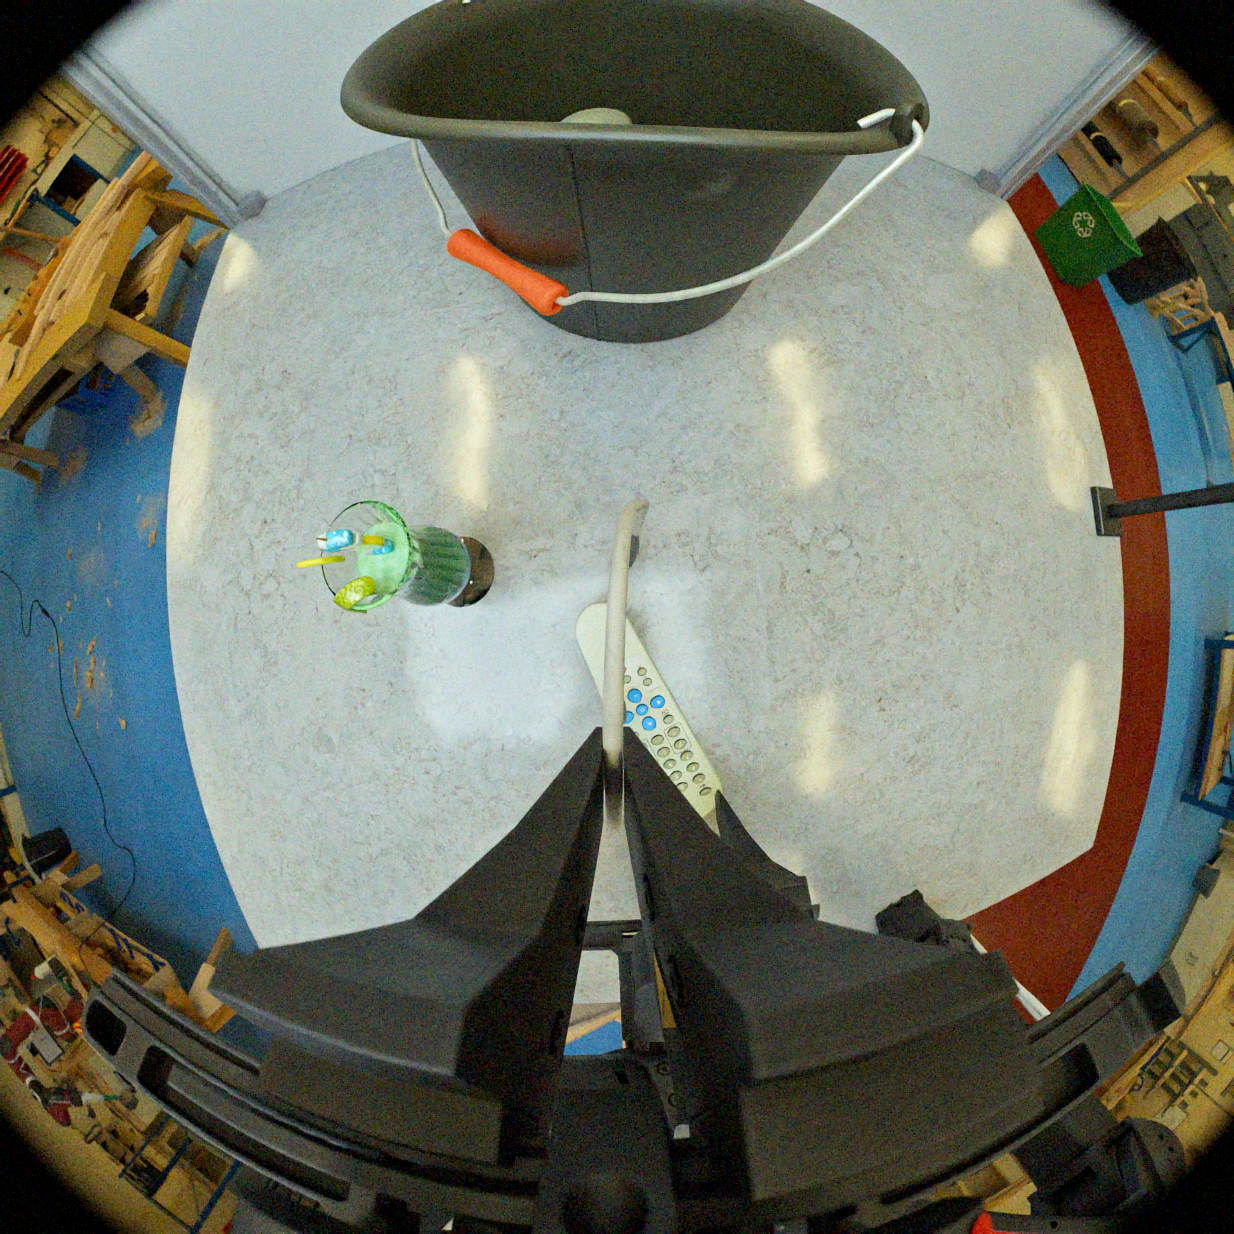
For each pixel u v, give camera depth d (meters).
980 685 0.343
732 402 0.329
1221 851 1.314
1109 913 1.305
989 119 0.191
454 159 0.133
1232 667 1.071
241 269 0.312
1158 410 1.152
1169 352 1.125
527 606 0.336
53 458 1.077
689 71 0.175
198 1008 0.788
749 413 0.330
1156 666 1.223
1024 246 0.315
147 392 1.068
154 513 1.155
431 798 0.343
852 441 0.331
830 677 0.341
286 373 0.323
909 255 0.320
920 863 0.352
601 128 0.092
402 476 0.330
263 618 0.335
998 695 0.344
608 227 0.171
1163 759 1.254
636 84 0.196
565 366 0.327
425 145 0.134
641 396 0.329
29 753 1.206
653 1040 0.155
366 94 0.090
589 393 0.328
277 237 0.311
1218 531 1.190
